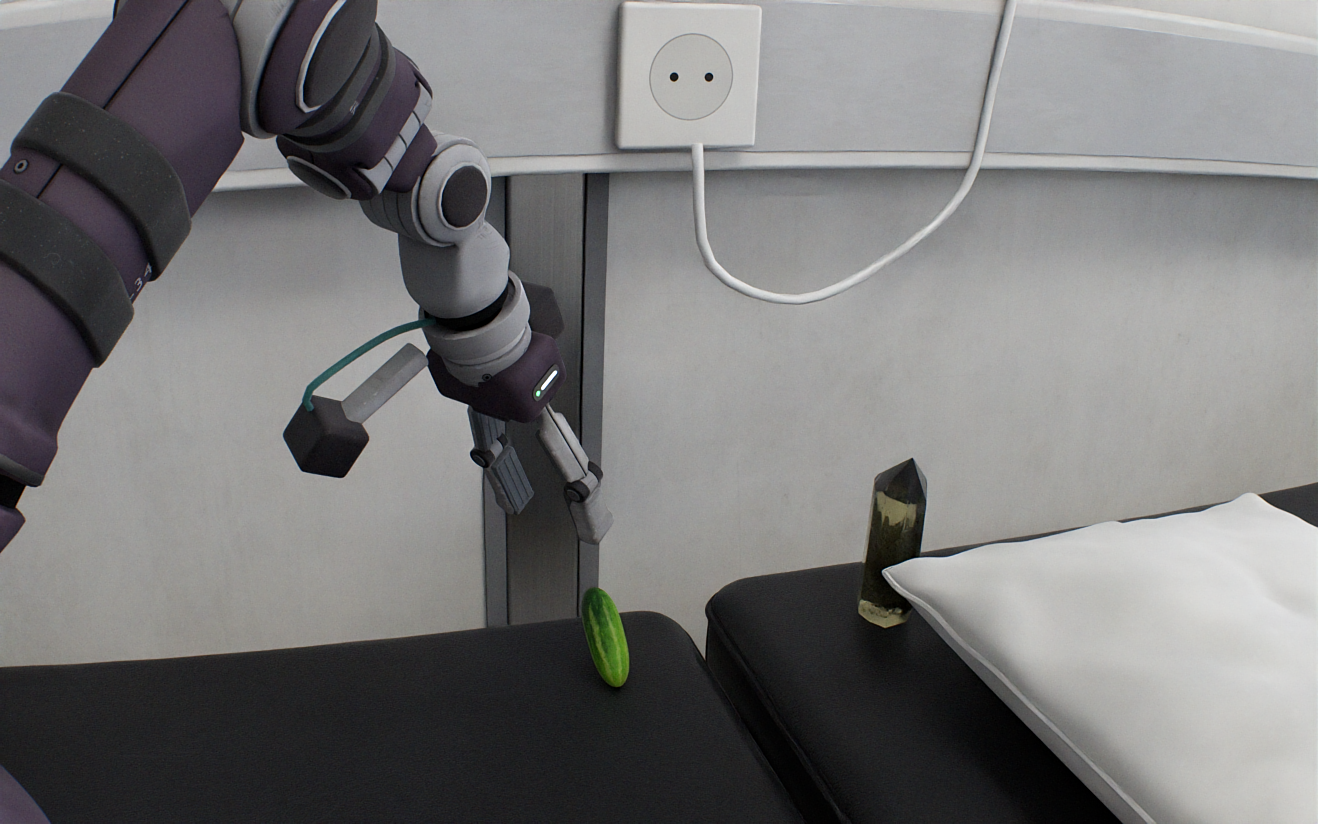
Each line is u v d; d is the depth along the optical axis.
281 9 0.271
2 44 0.588
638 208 0.793
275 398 0.764
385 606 0.840
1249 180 0.943
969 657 0.635
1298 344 1.029
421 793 0.589
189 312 0.727
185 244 0.712
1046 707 0.575
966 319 0.901
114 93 0.257
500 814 0.579
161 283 0.715
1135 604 0.596
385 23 0.655
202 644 0.808
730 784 0.610
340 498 0.802
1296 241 0.984
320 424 0.486
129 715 0.622
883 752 0.617
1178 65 0.822
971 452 0.947
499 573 0.855
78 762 0.578
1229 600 0.583
